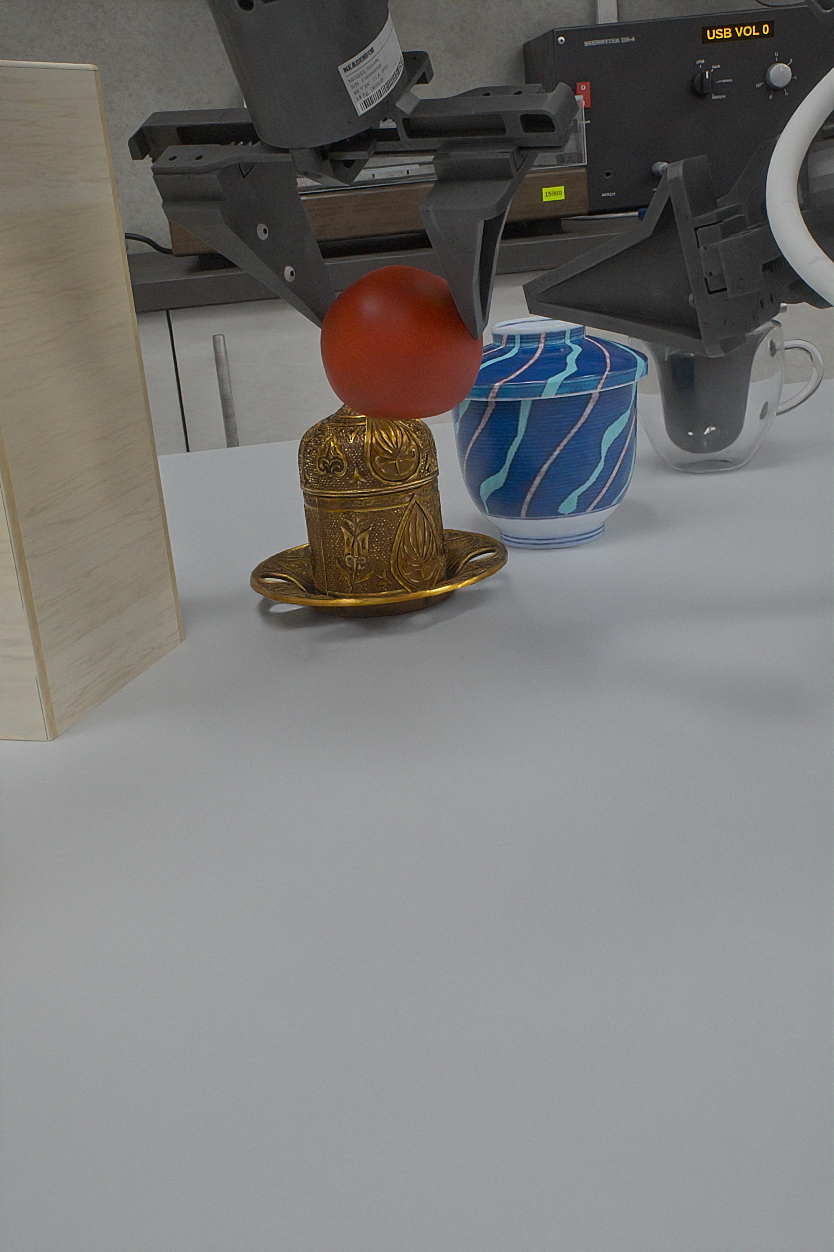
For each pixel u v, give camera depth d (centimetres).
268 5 46.6
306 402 145.2
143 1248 29.6
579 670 59.1
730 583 68.3
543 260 141.1
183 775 52.7
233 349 143.0
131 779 52.8
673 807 46.4
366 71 48.8
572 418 72.8
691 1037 34.6
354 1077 34.4
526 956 38.8
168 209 54.7
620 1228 28.8
